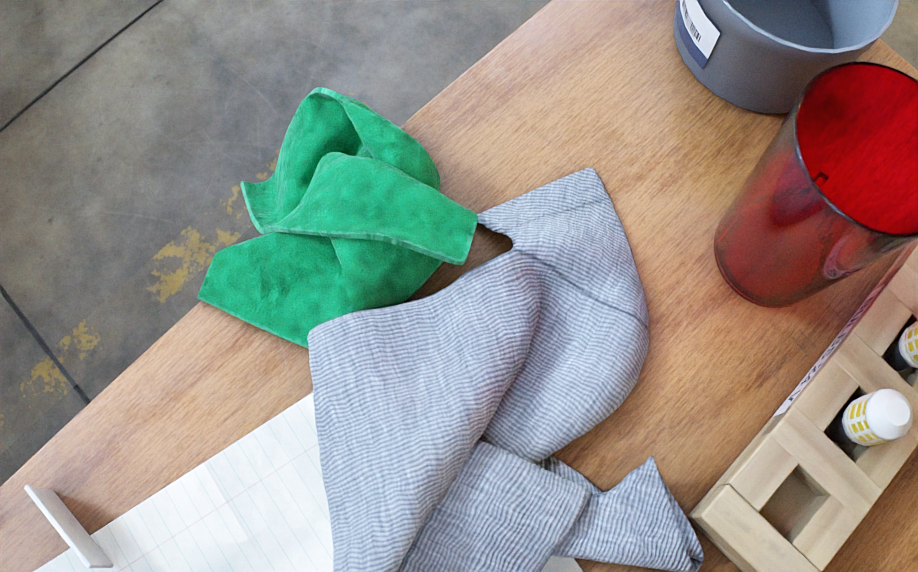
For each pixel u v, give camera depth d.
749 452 0.359
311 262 0.392
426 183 0.388
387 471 0.335
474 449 0.350
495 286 0.375
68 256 1.241
